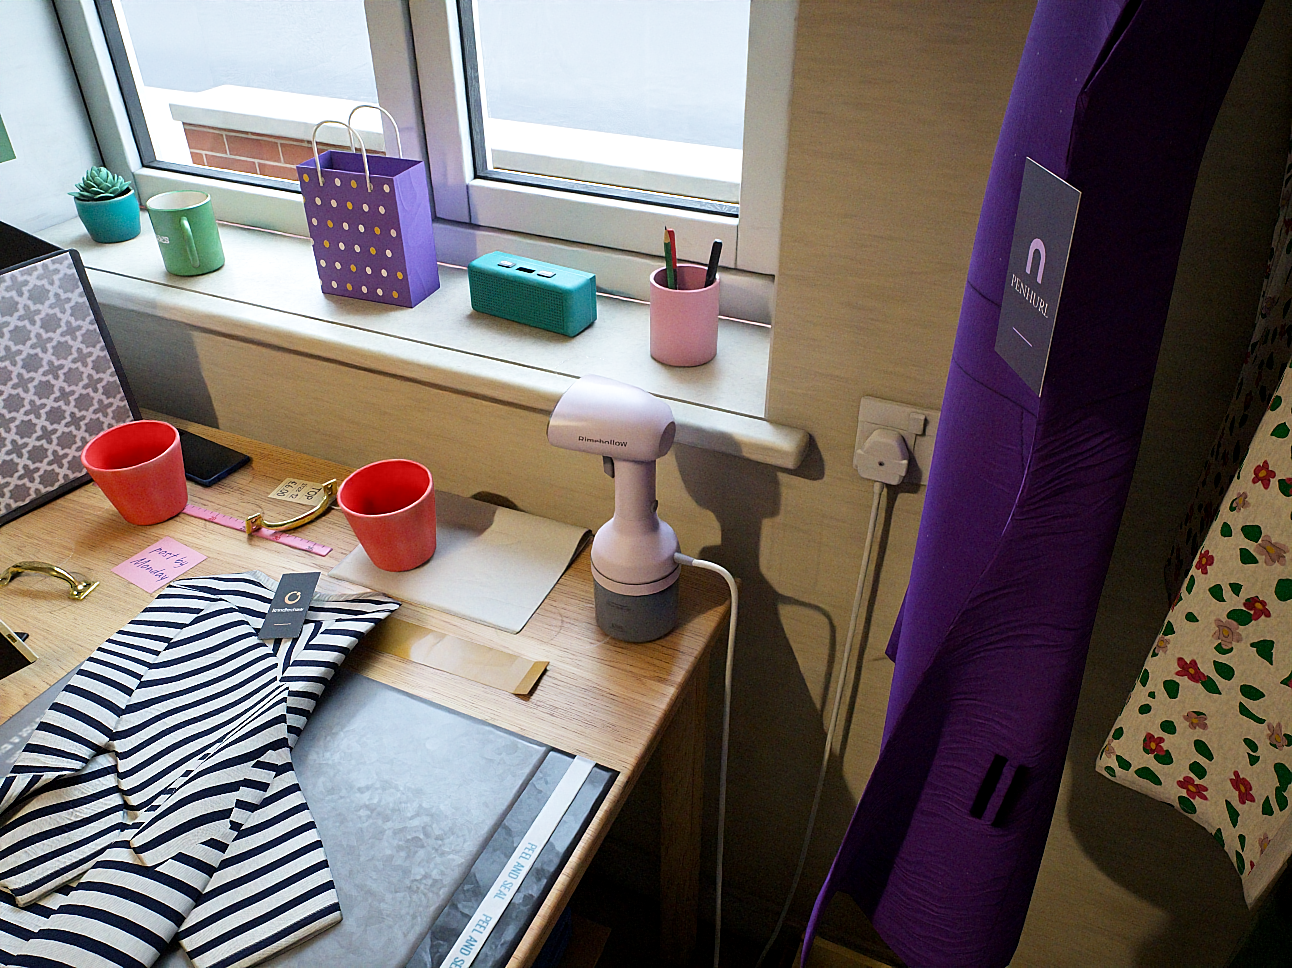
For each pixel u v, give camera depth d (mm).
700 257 1240
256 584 1119
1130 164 418
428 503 1102
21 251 1246
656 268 1261
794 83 860
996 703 601
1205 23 398
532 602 1098
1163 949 1217
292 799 878
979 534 639
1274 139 735
